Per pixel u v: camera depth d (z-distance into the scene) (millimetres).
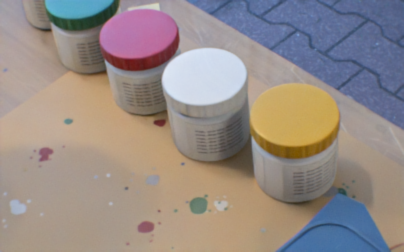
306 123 474
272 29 1984
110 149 545
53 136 558
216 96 495
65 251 491
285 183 488
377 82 1829
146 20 551
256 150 487
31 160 545
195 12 637
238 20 2018
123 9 648
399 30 1943
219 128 508
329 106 481
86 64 590
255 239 485
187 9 640
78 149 548
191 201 509
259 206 502
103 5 567
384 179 507
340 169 516
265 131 472
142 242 491
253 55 597
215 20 628
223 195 510
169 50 534
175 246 487
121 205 512
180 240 490
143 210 508
